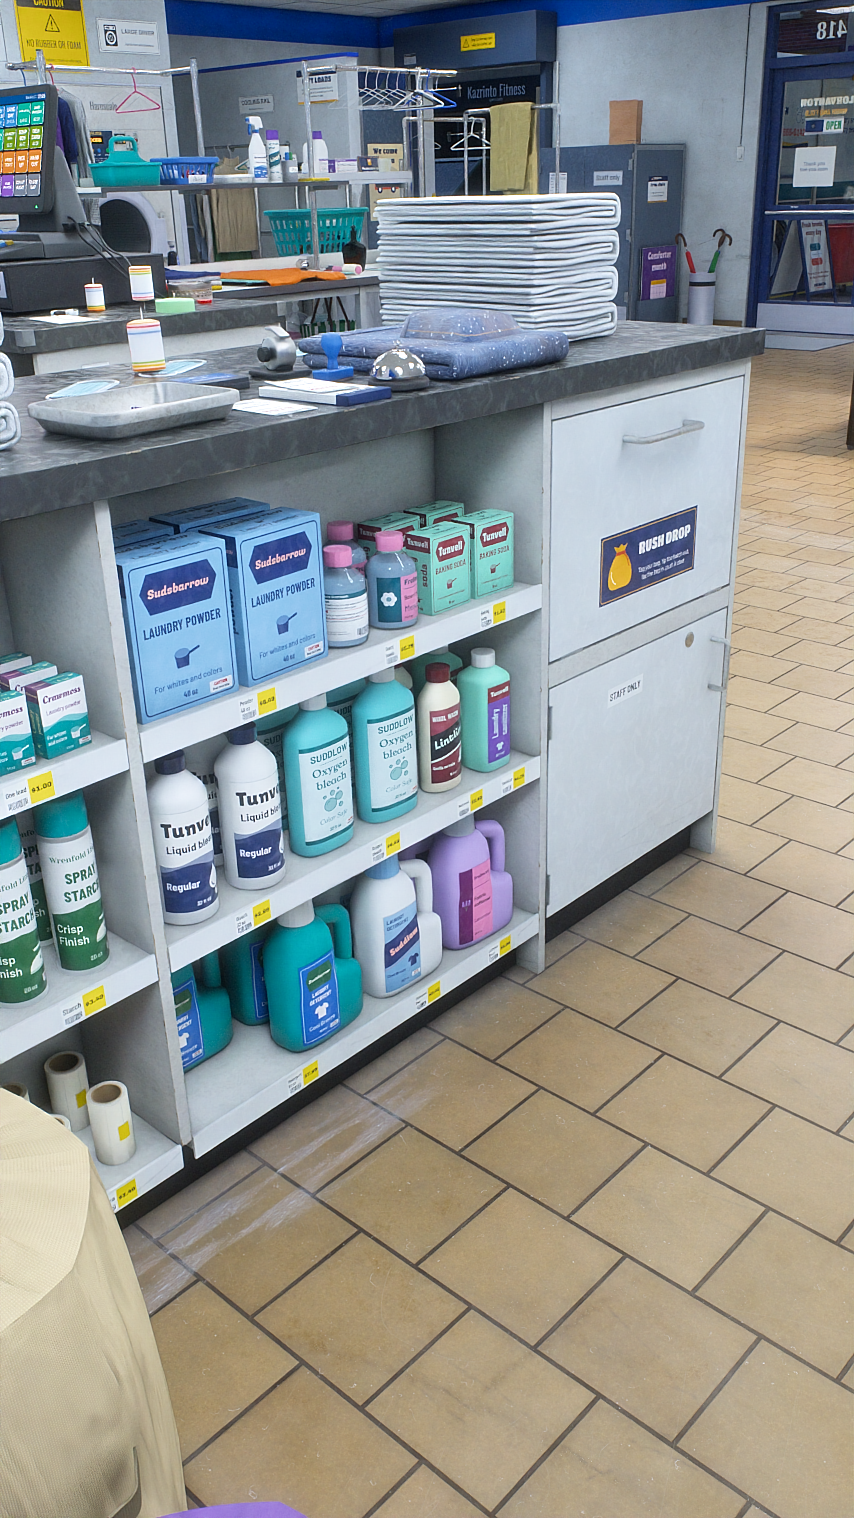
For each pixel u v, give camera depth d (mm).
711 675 2537
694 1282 1687
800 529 5193
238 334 3048
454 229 2153
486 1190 1851
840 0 10127
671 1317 1637
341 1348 1607
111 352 2810
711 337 2207
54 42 8387
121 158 5895
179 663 1577
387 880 2010
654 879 2653
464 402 1771
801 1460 1451
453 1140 1949
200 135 6447
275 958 1893
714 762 2645
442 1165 1900
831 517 5357
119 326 2797
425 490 2115
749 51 10702
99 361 2794
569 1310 1651
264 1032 2003
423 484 2107
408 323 1953
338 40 12847
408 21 12898
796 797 2980
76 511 1425
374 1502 1419
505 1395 1539
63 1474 1029
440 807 1998
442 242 2180
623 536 2177
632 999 2269
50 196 2927
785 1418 1500
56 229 3093
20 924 1507
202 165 6256
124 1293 1135
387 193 10385
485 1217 1803
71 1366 1026
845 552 4864
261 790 1729
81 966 1600
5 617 1606
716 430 2309
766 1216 1790
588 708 2238
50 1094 1787
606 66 11611
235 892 1784
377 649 1795
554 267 2116
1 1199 1071
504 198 2064
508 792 2123
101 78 8696
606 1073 2084
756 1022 2198
